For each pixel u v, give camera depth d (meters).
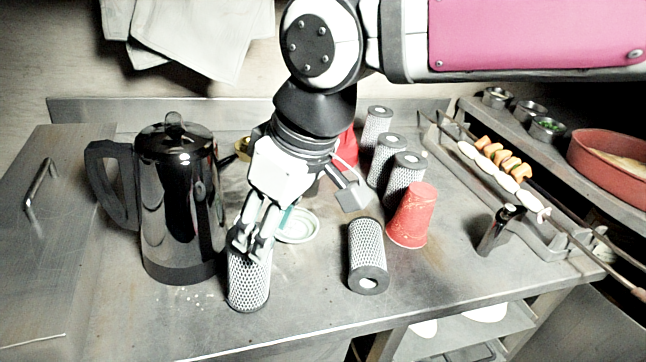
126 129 0.855
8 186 0.533
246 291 0.482
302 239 0.627
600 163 0.727
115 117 0.831
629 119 1.129
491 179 0.898
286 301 0.534
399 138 0.750
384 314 0.538
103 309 0.485
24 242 0.453
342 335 0.521
